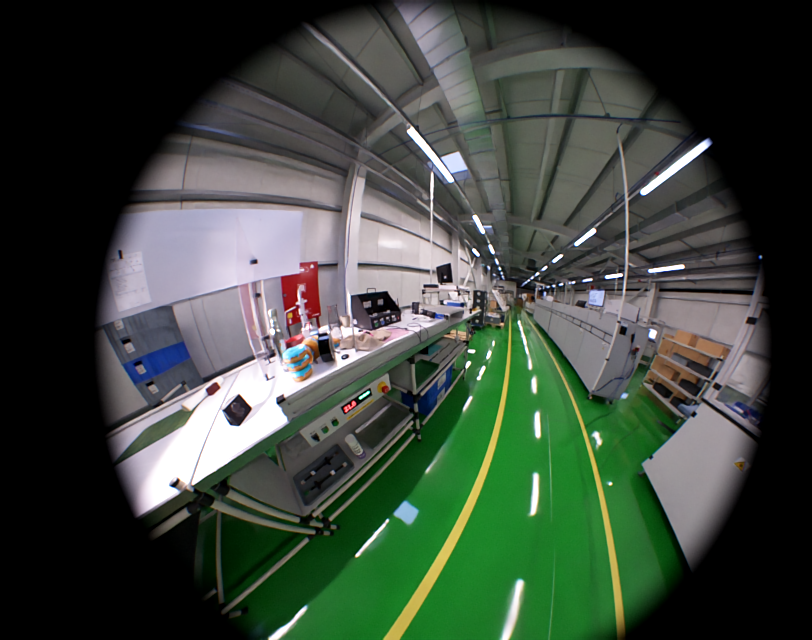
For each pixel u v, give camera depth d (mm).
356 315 892
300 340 456
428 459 1003
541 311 5389
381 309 1054
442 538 373
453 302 1683
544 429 1103
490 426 1312
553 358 2695
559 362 2491
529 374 2175
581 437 806
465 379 2161
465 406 1632
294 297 1419
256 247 306
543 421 1209
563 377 1942
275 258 473
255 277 380
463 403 1682
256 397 265
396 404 1084
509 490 635
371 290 3320
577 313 1964
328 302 2361
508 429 1232
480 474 829
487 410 1539
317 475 423
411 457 1014
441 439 1210
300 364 319
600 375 1042
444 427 1351
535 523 323
